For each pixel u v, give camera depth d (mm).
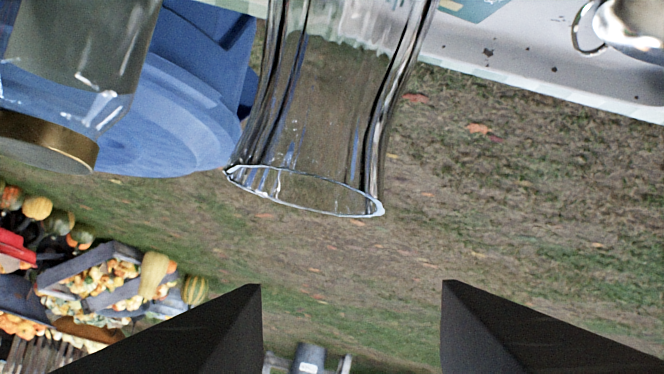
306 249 6171
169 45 1249
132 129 1338
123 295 8018
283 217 5433
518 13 694
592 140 3175
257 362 119
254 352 117
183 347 96
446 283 118
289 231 5750
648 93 744
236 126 1384
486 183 3906
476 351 105
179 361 92
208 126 1340
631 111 814
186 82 1231
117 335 10652
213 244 6835
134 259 7743
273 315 10114
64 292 8044
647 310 5445
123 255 7632
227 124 1346
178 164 1467
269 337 12571
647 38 539
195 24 1304
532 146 3341
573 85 745
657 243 4130
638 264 4557
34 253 7468
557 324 101
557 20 690
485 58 746
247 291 117
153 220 6503
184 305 9845
